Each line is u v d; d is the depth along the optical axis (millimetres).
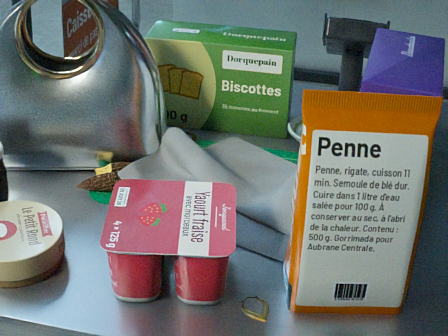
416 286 777
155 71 921
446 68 2734
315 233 687
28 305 725
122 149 925
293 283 720
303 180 669
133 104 909
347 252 698
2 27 868
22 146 914
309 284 717
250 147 1011
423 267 806
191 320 720
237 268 793
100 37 880
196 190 790
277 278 781
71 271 775
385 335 711
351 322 726
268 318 727
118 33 880
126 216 743
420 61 824
